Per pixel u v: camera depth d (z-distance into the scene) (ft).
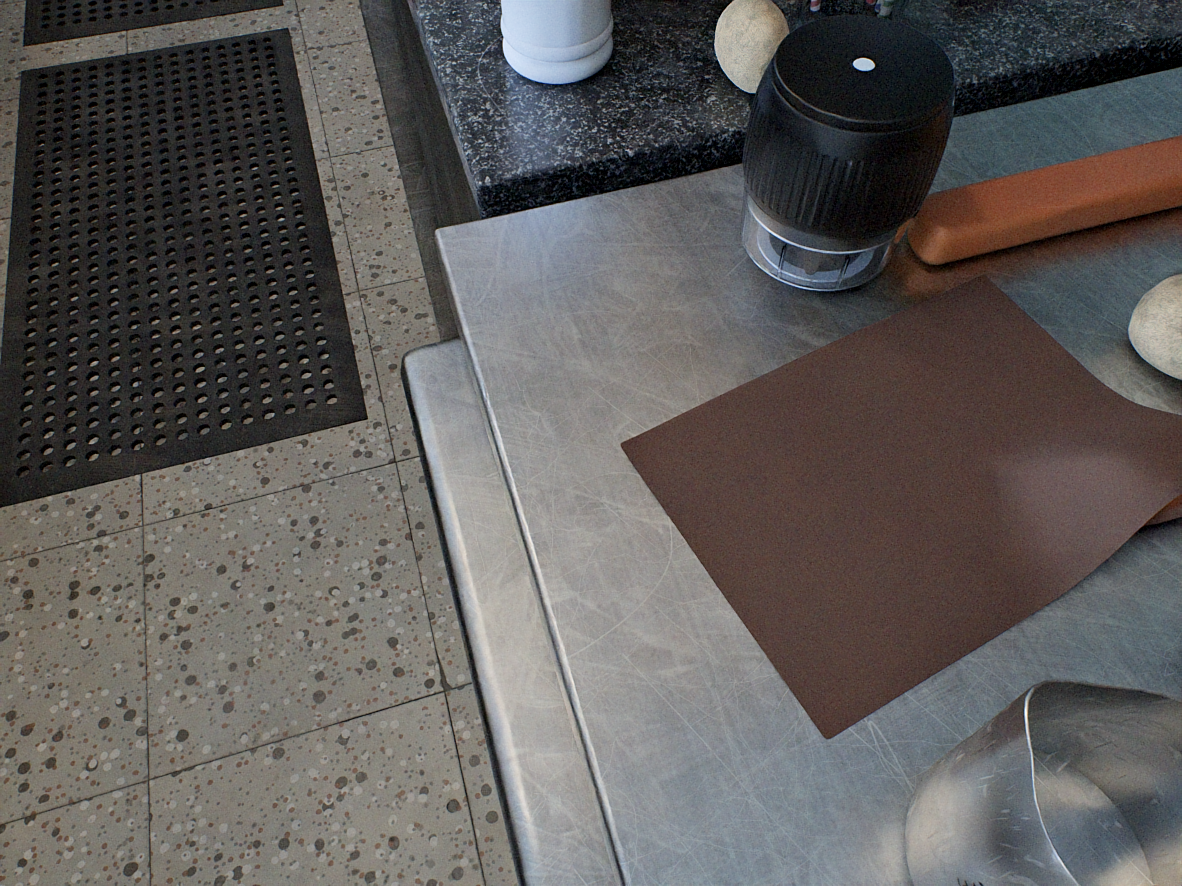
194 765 3.901
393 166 6.072
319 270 5.490
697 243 1.494
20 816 3.793
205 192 5.882
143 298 5.367
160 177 5.965
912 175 1.227
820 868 0.967
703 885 0.959
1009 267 1.457
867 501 1.214
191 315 5.336
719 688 1.076
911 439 1.269
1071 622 1.120
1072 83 1.821
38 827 3.768
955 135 1.642
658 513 1.209
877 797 1.007
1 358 5.153
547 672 1.270
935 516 1.200
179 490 4.667
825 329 1.388
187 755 3.922
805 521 1.198
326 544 4.486
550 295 1.432
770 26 1.588
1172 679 1.080
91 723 4.004
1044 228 1.448
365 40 6.878
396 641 4.201
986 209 1.420
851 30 1.266
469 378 1.563
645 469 1.245
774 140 1.239
